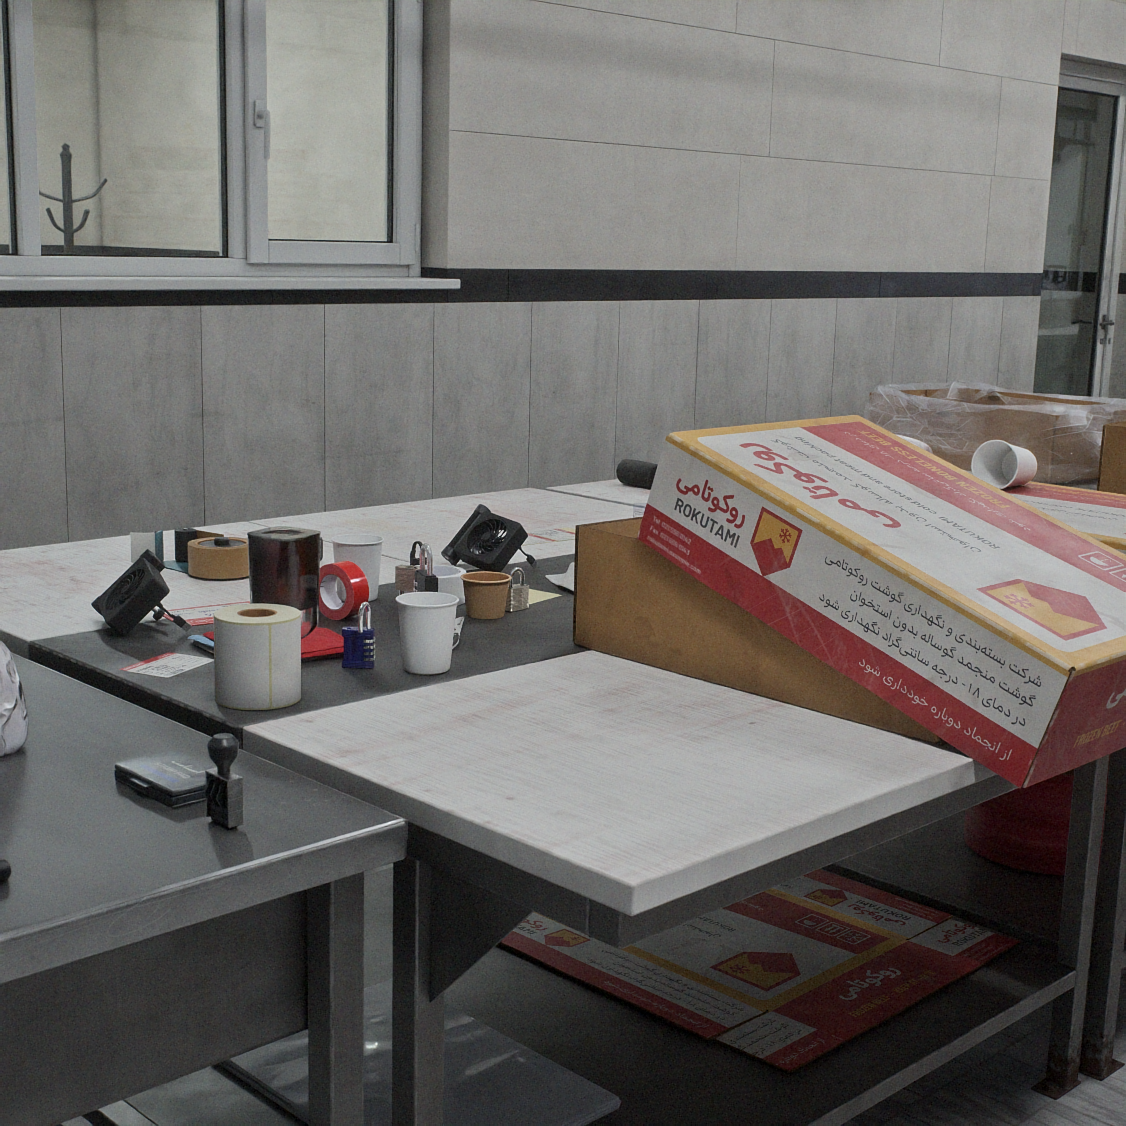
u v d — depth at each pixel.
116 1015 1.444
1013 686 1.727
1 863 1.369
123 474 4.240
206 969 1.504
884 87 6.241
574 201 5.203
